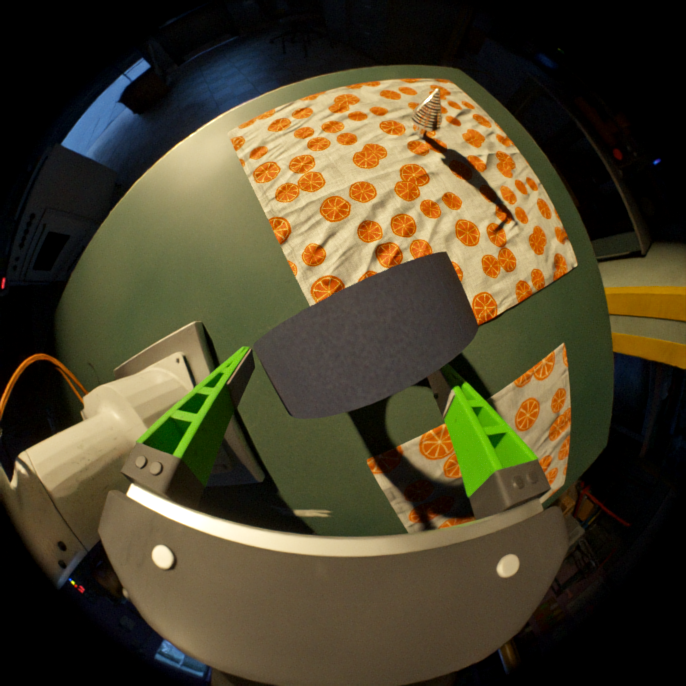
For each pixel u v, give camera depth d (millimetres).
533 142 145
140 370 192
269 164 172
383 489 211
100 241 184
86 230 683
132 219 180
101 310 198
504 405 195
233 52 610
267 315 193
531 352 188
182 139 842
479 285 181
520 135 146
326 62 714
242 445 198
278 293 190
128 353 203
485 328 188
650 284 102
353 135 164
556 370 189
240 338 196
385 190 173
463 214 173
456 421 77
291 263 185
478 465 57
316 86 151
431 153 164
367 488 213
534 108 636
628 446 872
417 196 173
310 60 707
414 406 199
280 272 187
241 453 198
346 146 167
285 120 162
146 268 189
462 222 174
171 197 177
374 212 177
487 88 669
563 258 171
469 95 140
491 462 52
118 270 190
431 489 210
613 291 197
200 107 788
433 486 210
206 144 167
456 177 167
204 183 175
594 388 190
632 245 176
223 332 196
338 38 549
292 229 181
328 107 158
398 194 173
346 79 147
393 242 180
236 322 194
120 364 206
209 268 188
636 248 165
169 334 198
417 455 205
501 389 195
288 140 167
